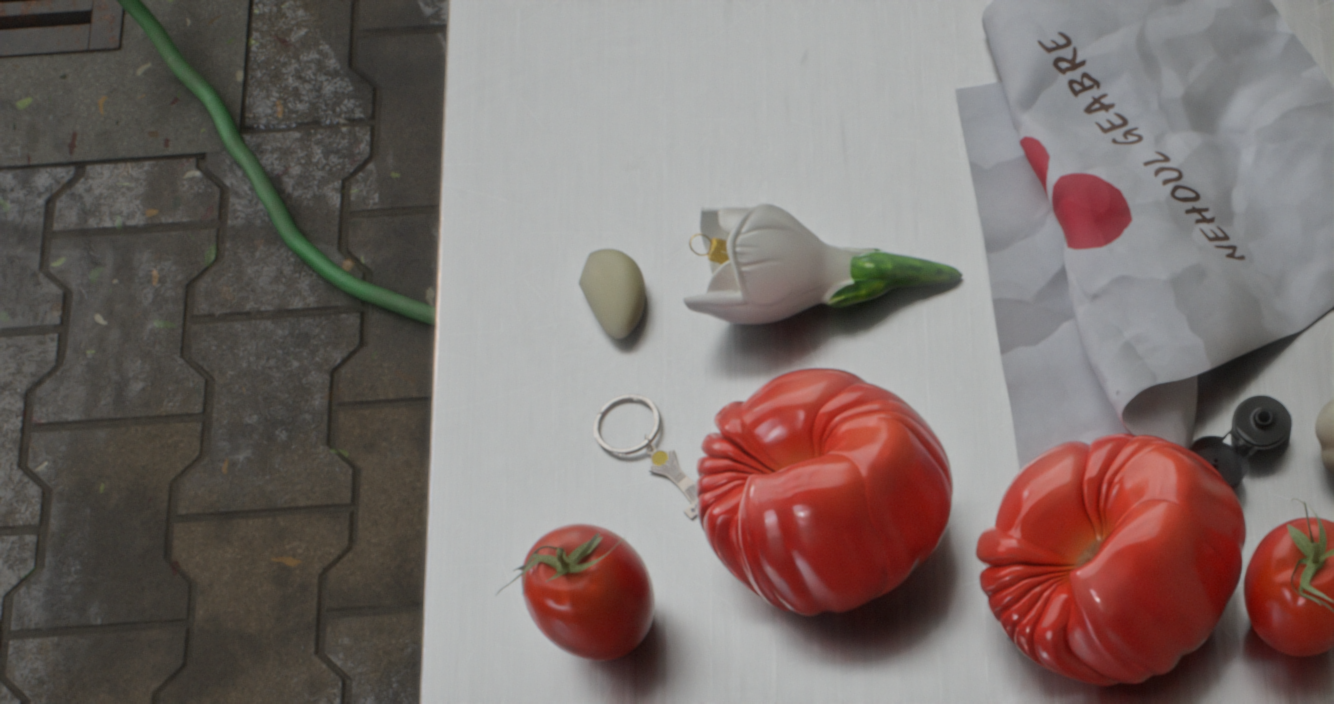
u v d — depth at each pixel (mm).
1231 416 959
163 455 1918
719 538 895
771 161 1007
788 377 896
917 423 886
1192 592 857
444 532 949
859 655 926
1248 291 960
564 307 985
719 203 1001
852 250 968
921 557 890
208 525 1894
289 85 2042
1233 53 1011
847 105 1016
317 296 1967
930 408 964
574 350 977
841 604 889
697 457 958
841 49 1027
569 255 993
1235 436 936
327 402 1931
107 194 2008
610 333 969
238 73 2047
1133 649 863
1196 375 953
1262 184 992
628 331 969
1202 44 1006
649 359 975
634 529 948
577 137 1014
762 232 935
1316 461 951
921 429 881
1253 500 945
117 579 1880
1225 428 957
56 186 2012
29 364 1951
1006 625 881
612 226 998
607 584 861
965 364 970
